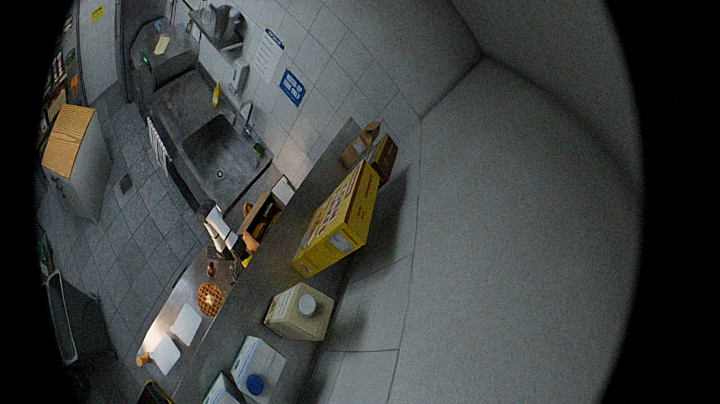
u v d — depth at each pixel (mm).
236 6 1028
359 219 416
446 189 490
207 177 1467
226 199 1526
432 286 348
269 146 1590
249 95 1402
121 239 1051
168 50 1043
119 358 599
